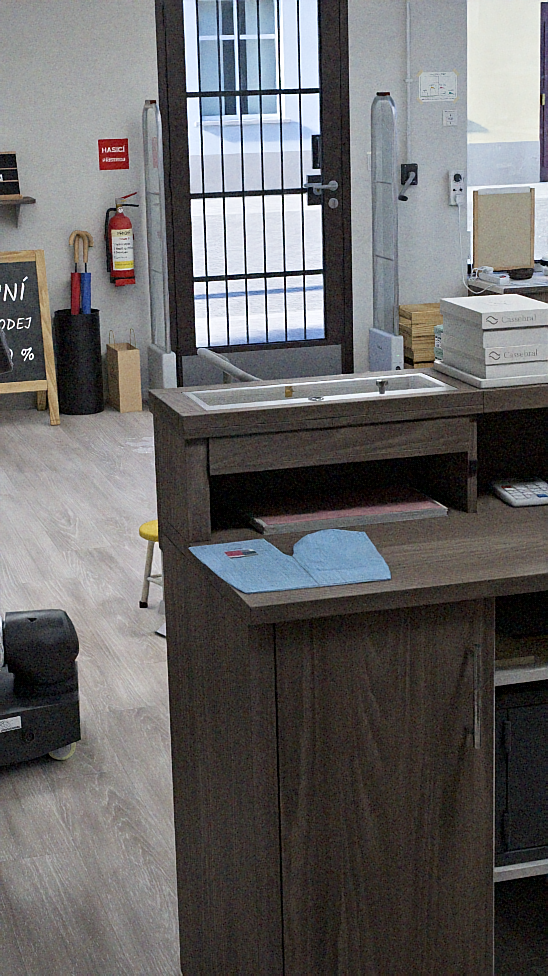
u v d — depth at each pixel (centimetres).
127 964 338.2
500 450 330.6
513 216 940.6
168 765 433.1
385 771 274.1
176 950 343.0
